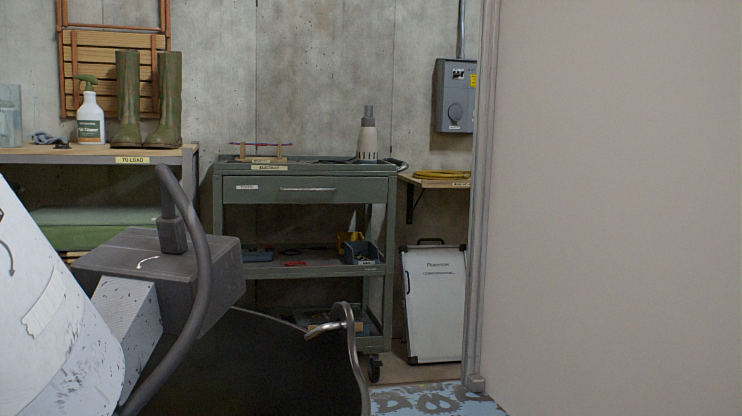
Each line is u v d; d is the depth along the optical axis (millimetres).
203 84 2612
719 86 459
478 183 814
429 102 2842
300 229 2796
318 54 2699
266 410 440
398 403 800
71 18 2464
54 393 190
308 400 411
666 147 512
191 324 247
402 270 2759
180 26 2558
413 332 2684
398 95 2805
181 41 2567
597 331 603
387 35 2753
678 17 497
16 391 178
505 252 781
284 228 2779
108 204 2599
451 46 2825
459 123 2777
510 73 764
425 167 2884
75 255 2112
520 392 749
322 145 2762
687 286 492
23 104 2472
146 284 275
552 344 680
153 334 278
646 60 533
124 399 265
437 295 2760
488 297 829
